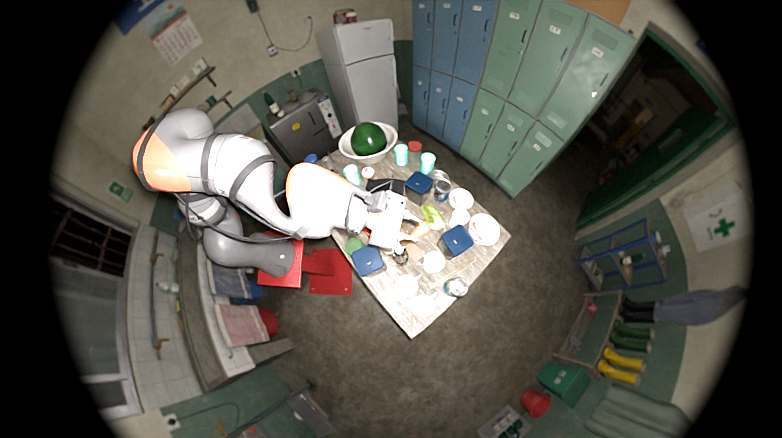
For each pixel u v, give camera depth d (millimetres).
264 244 565
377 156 789
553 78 492
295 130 1189
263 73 821
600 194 1165
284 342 1006
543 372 801
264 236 592
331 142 1579
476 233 678
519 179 1283
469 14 494
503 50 590
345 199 299
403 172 830
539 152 948
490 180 1652
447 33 733
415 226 670
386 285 615
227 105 778
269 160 231
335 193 290
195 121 129
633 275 619
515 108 874
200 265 626
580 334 863
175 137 92
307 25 680
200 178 148
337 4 616
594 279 1031
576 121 552
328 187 285
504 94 859
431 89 1349
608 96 1641
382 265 535
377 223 344
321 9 596
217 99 656
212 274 663
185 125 109
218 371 414
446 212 728
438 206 742
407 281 613
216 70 459
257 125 1177
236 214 435
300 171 270
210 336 425
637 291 486
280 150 1531
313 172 278
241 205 248
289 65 933
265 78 875
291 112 1052
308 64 1050
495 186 1644
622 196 702
